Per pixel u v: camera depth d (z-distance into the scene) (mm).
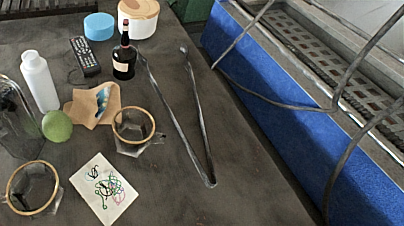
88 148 448
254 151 435
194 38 1362
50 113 433
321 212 516
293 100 548
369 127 382
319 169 507
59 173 416
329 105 485
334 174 450
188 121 484
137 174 412
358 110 450
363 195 429
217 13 799
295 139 557
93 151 443
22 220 367
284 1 809
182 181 401
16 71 599
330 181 460
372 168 409
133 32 640
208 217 363
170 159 429
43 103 463
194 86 521
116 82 564
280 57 589
